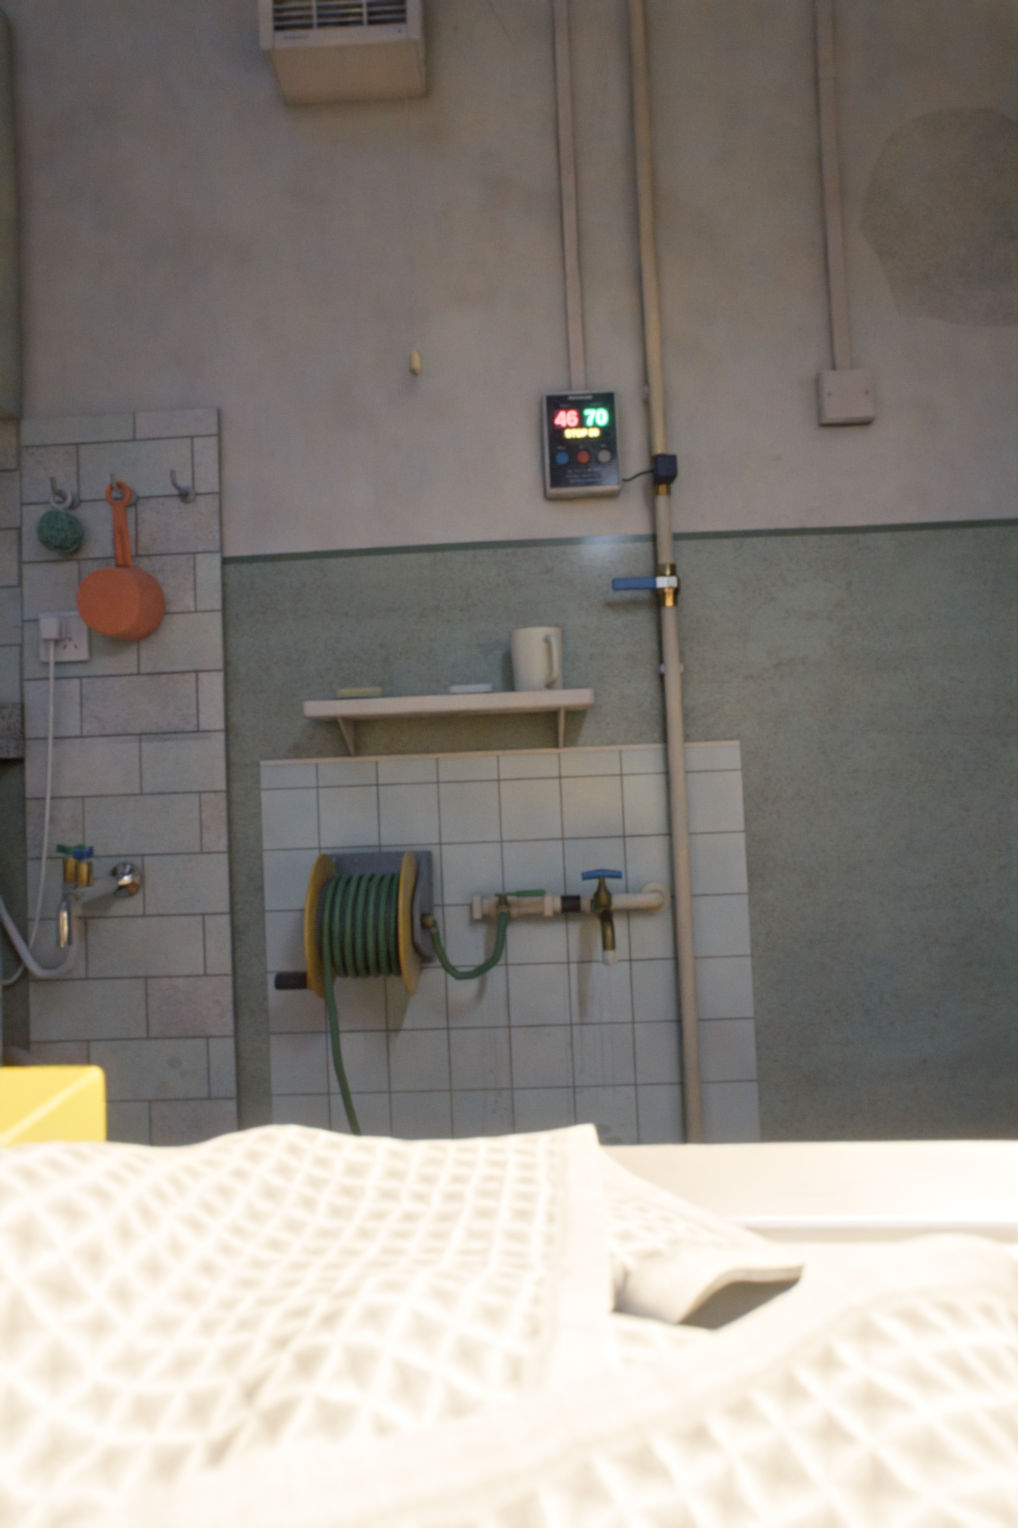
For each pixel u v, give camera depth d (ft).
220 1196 0.584
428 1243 0.556
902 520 4.327
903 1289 0.432
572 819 4.303
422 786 4.334
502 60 4.508
